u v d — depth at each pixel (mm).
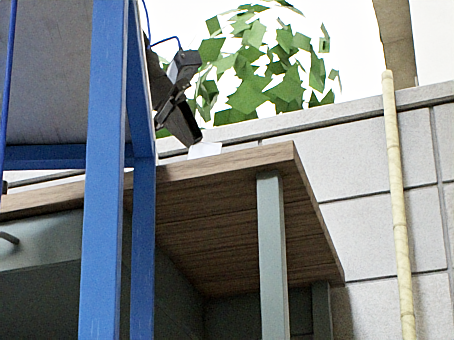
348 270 1717
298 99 4100
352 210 1758
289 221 1408
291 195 1322
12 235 1384
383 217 1727
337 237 1750
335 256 1576
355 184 1774
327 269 1601
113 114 778
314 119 1849
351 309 1687
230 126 1923
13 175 2110
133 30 980
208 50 4047
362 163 1784
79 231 1338
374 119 1808
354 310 1684
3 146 739
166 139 1976
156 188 1302
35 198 1366
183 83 1411
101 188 751
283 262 1202
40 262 1345
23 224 1383
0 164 732
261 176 1249
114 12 818
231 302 1728
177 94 1453
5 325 1611
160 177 1291
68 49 1060
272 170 1246
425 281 1651
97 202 747
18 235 1379
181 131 1472
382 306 1666
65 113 1194
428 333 1616
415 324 1469
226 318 1720
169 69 1495
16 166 1276
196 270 1607
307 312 1661
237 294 1725
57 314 1552
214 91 4652
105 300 714
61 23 1014
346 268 1720
